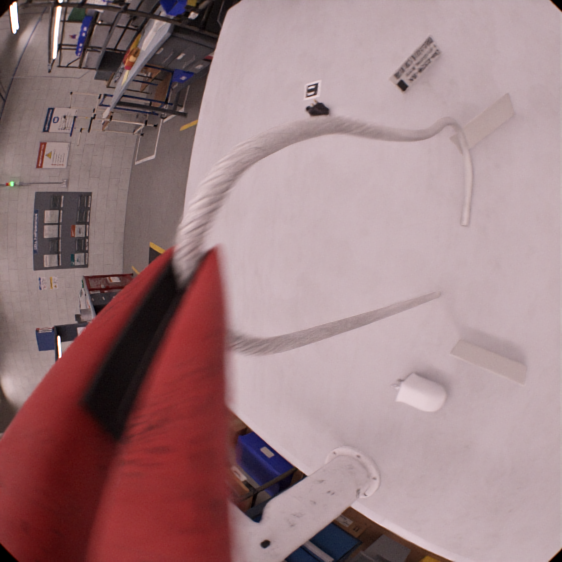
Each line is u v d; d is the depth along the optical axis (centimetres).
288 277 55.1
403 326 38.6
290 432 57.2
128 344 6.2
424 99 32.4
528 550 15.3
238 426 178.5
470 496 27.9
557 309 22.2
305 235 51.4
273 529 27.8
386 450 40.2
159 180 331.0
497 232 28.0
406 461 37.3
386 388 40.7
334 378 48.1
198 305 6.7
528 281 25.2
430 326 35.6
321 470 41.5
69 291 432.5
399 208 38.0
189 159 264.8
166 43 112.7
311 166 49.2
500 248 27.9
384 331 40.9
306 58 47.4
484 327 29.8
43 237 371.8
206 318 6.4
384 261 40.5
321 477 39.0
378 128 13.1
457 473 30.5
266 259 59.5
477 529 25.0
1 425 333.4
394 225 38.8
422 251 36.0
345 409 46.5
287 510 31.5
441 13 25.4
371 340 42.6
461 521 27.8
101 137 394.8
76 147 368.3
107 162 420.1
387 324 40.5
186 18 86.5
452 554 26.9
